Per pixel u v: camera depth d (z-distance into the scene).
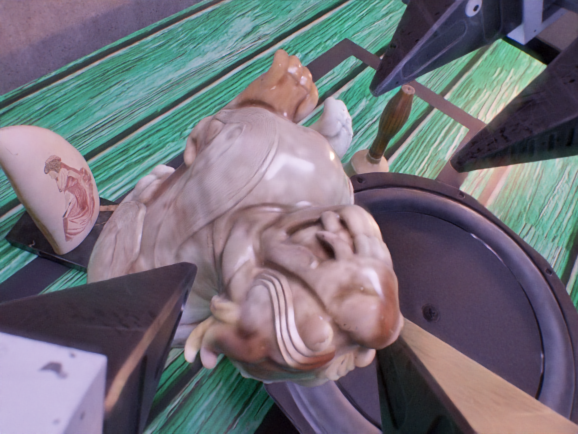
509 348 0.276
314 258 0.083
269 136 0.105
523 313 0.292
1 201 0.406
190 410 0.335
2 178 0.420
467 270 0.305
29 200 0.296
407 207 0.327
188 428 0.327
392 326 0.075
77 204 0.343
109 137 0.473
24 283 0.366
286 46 0.626
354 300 0.076
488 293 0.297
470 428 0.057
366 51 0.654
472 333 0.277
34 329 0.055
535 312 0.296
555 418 0.066
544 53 2.253
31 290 0.364
